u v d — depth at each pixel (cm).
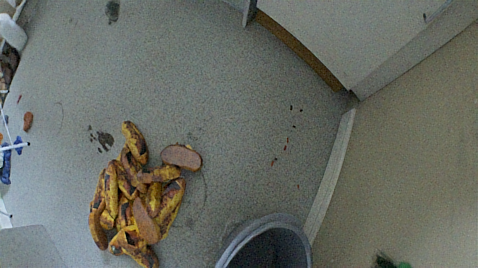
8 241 36.9
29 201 68.1
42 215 67.5
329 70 66.2
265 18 70.9
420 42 22.5
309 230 61.3
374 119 47.2
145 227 56.9
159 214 59.3
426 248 14.8
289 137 70.9
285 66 74.1
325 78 71.4
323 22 47.7
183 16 76.9
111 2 79.2
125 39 76.1
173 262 66.3
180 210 68.3
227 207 68.3
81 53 76.1
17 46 72.3
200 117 71.8
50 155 70.7
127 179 63.4
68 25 78.8
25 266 39.6
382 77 43.3
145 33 76.2
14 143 67.6
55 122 72.4
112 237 67.1
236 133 71.1
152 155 70.4
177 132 71.2
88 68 74.9
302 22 54.4
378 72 43.7
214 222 67.8
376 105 47.9
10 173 69.7
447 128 14.6
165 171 60.7
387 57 35.5
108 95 73.2
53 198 68.5
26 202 68.0
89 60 75.4
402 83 34.5
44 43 78.4
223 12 77.0
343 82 59.1
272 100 72.4
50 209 67.9
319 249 52.0
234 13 76.9
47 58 76.9
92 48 76.1
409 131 28.5
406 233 21.5
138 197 62.0
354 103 65.4
